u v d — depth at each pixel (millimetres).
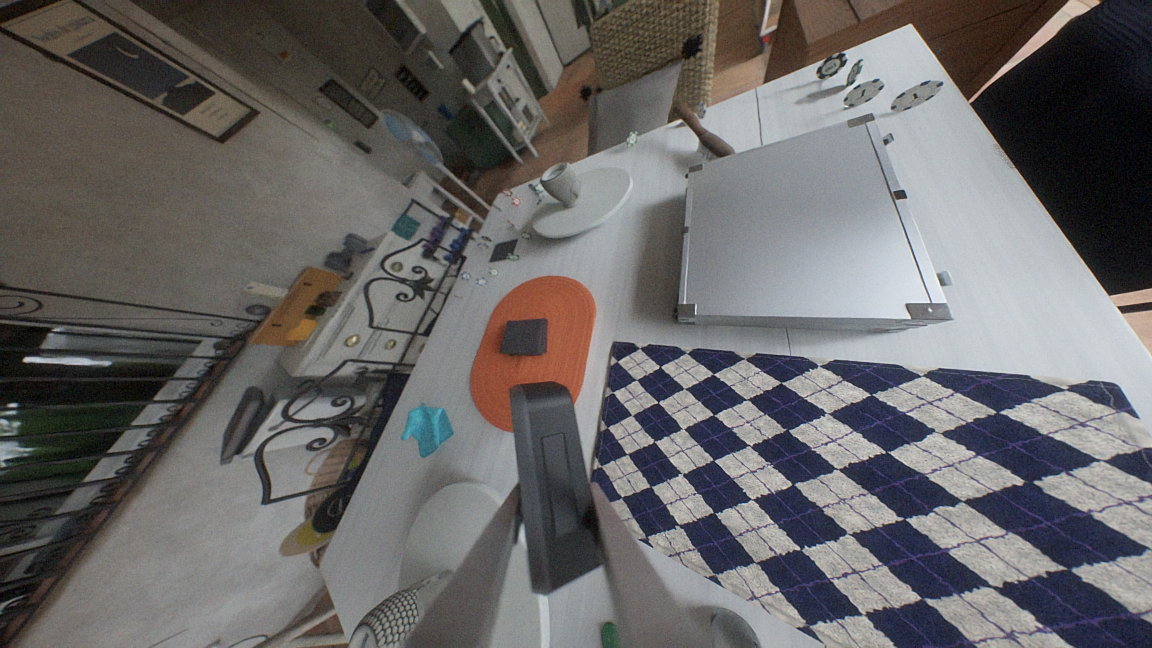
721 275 290
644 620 66
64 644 832
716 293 283
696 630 64
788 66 860
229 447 875
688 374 310
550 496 116
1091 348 181
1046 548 157
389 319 1194
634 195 523
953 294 228
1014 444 178
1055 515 160
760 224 293
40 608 799
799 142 316
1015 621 152
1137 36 218
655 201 483
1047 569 154
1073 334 188
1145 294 540
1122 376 171
